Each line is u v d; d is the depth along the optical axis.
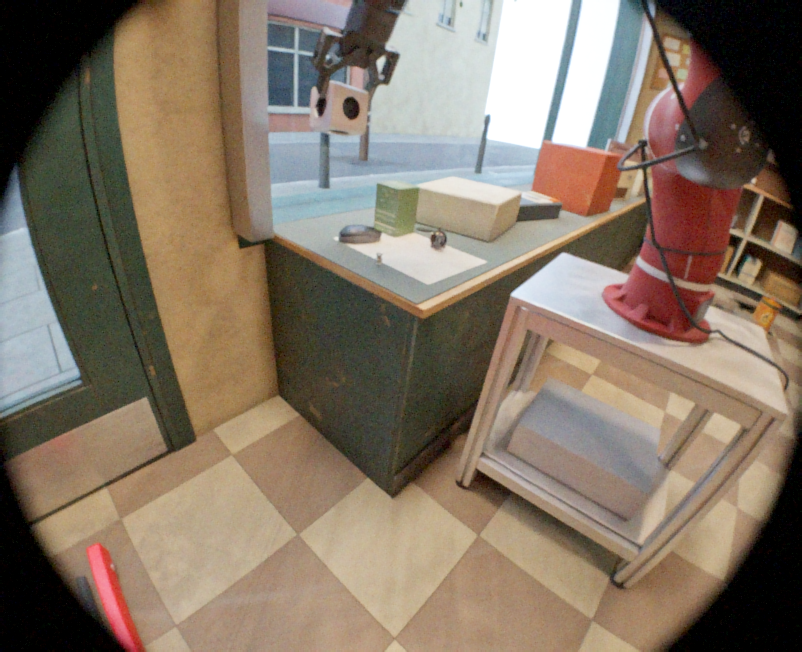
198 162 0.693
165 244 0.714
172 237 0.719
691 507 0.569
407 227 0.905
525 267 0.924
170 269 0.744
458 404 0.988
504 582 0.743
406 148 8.127
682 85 0.401
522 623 0.671
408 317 0.632
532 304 0.632
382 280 0.673
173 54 0.567
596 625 0.666
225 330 0.914
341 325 0.780
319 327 0.845
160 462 0.898
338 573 0.731
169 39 0.549
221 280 0.847
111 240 0.622
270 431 1.034
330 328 0.814
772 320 1.912
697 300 0.550
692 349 0.551
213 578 0.685
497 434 0.914
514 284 0.915
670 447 0.847
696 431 0.793
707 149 0.348
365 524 0.832
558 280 0.731
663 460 0.869
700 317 0.595
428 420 0.867
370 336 0.724
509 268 0.809
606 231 1.562
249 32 0.565
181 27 0.552
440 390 0.843
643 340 0.558
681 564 0.777
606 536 0.708
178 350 0.836
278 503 0.851
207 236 0.776
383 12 0.466
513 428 0.937
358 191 1.290
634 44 2.414
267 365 1.073
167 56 0.562
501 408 1.013
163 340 0.784
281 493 0.875
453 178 1.135
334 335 0.813
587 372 1.440
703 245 0.523
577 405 0.884
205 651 0.568
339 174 4.526
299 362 0.977
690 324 0.569
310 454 0.983
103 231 0.611
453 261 0.793
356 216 1.014
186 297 0.798
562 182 1.372
